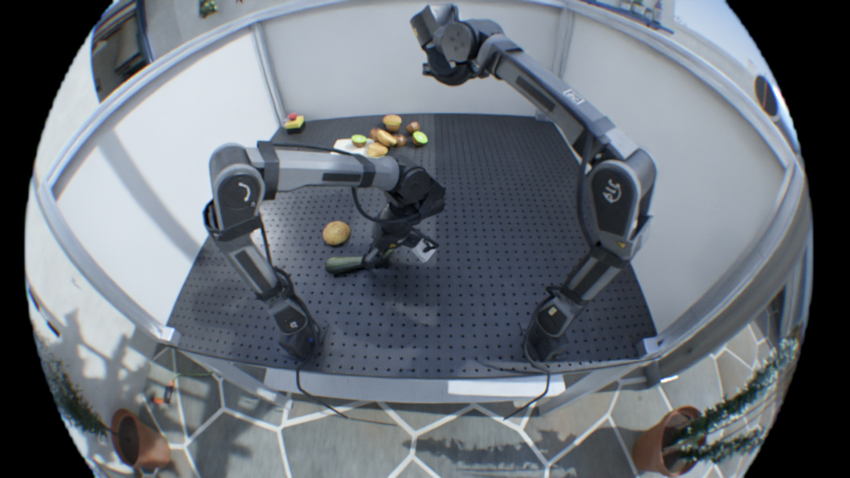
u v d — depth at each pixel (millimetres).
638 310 613
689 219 470
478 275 704
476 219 821
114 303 427
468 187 910
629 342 565
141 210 544
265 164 314
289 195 926
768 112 911
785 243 408
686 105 421
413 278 706
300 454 1109
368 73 1109
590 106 290
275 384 1103
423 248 588
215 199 283
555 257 728
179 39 1348
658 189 572
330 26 941
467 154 1029
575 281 412
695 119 404
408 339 609
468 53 341
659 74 483
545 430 1147
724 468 674
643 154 272
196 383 1291
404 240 591
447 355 584
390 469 1080
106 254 429
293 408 1250
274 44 976
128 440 778
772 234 214
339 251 766
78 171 314
